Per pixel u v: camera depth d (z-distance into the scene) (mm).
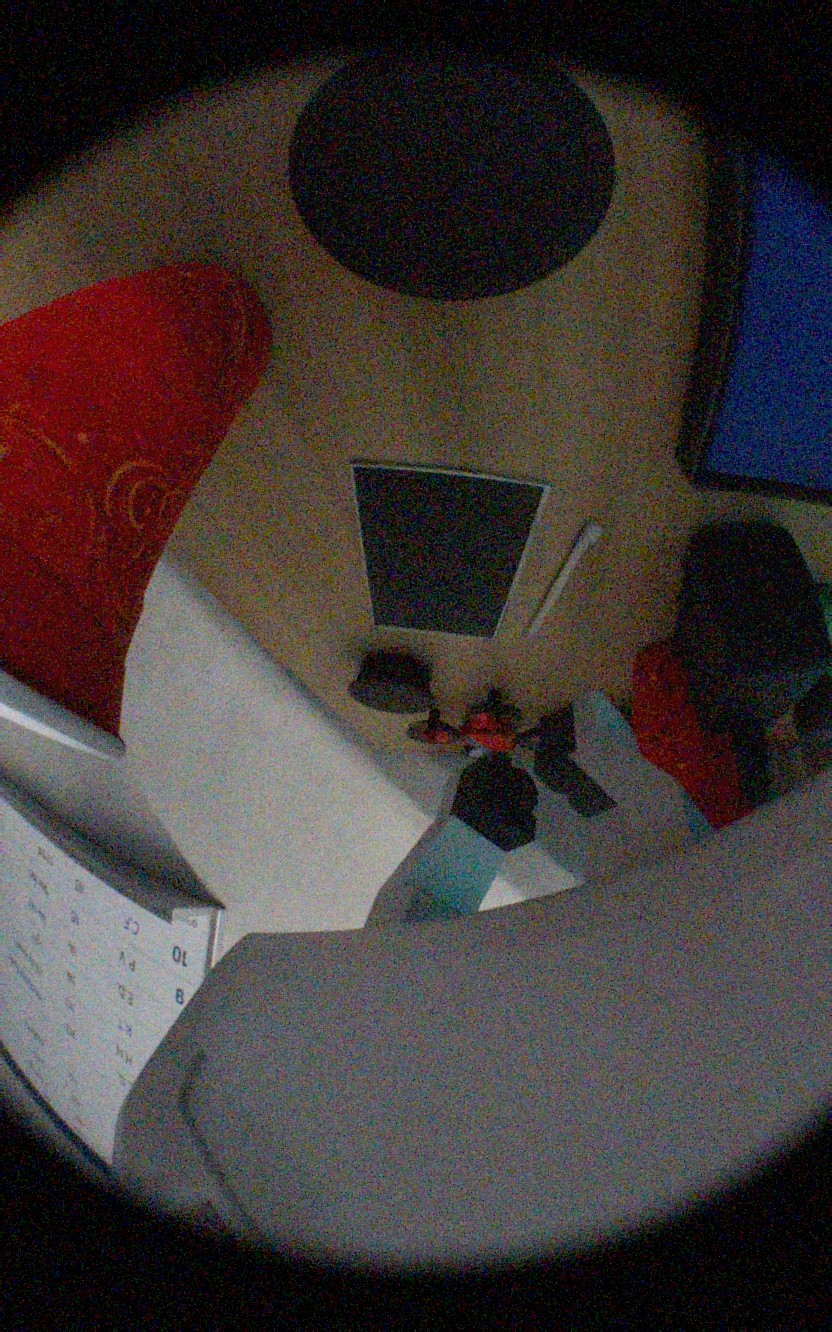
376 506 136
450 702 307
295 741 515
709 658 117
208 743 546
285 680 569
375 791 458
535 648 217
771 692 96
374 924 64
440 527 142
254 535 157
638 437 95
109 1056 278
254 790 491
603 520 128
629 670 225
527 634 198
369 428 108
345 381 93
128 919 407
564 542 142
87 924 408
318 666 276
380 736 426
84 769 585
